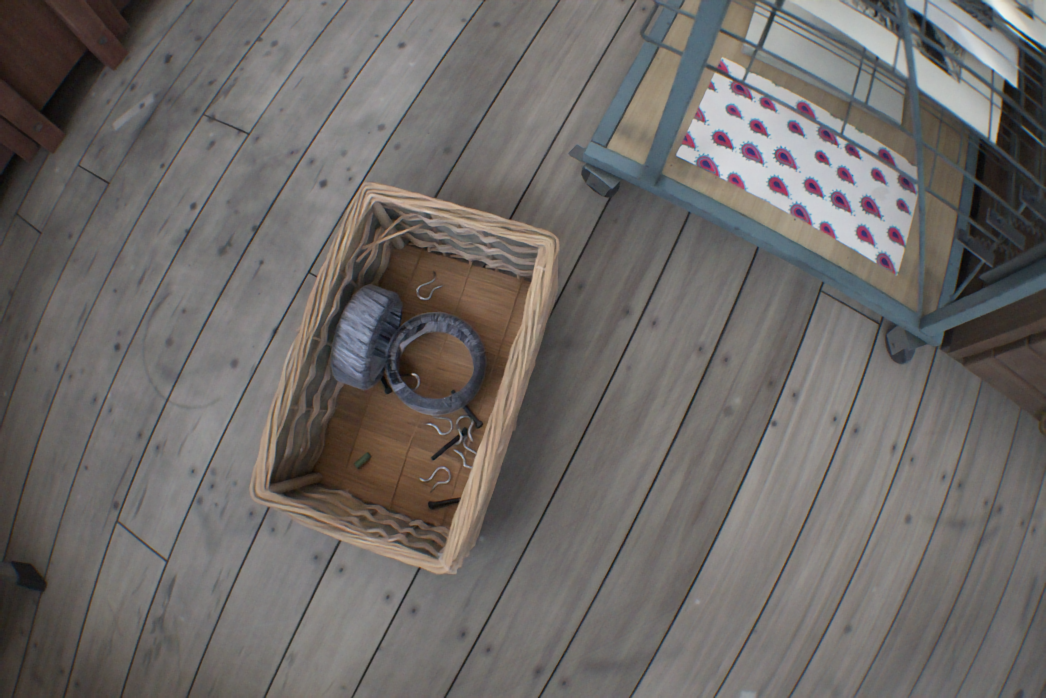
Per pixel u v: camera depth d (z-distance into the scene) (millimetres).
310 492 1021
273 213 1189
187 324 1149
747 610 1040
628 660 1027
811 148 1057
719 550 1062
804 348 1127
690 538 1067
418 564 839
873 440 1092
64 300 1164
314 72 1248
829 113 1072
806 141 1060
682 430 1102
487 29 1261
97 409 1118
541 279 909
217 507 1083
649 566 1059
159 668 1019
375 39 1261
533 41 1253
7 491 1082
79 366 1136
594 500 1082
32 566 1045
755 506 1075
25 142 1180
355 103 1231
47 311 1160
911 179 765
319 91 1238
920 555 1046
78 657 1014
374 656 1036
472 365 1110
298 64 1258
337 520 854
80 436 1108
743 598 1044
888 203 1037
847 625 1027
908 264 1017
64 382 1130
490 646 1036
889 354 1113
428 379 1111
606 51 1247
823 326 1134
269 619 1045
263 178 1203
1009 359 882
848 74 1066
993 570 1031
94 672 1009
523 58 1245
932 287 1008
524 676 1025
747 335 1132
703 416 1106
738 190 1043
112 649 1022
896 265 1015
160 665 1020
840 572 1047
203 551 1067
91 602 1041
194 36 1284
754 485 1082
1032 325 782
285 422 926
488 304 1130
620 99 1072
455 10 1272
